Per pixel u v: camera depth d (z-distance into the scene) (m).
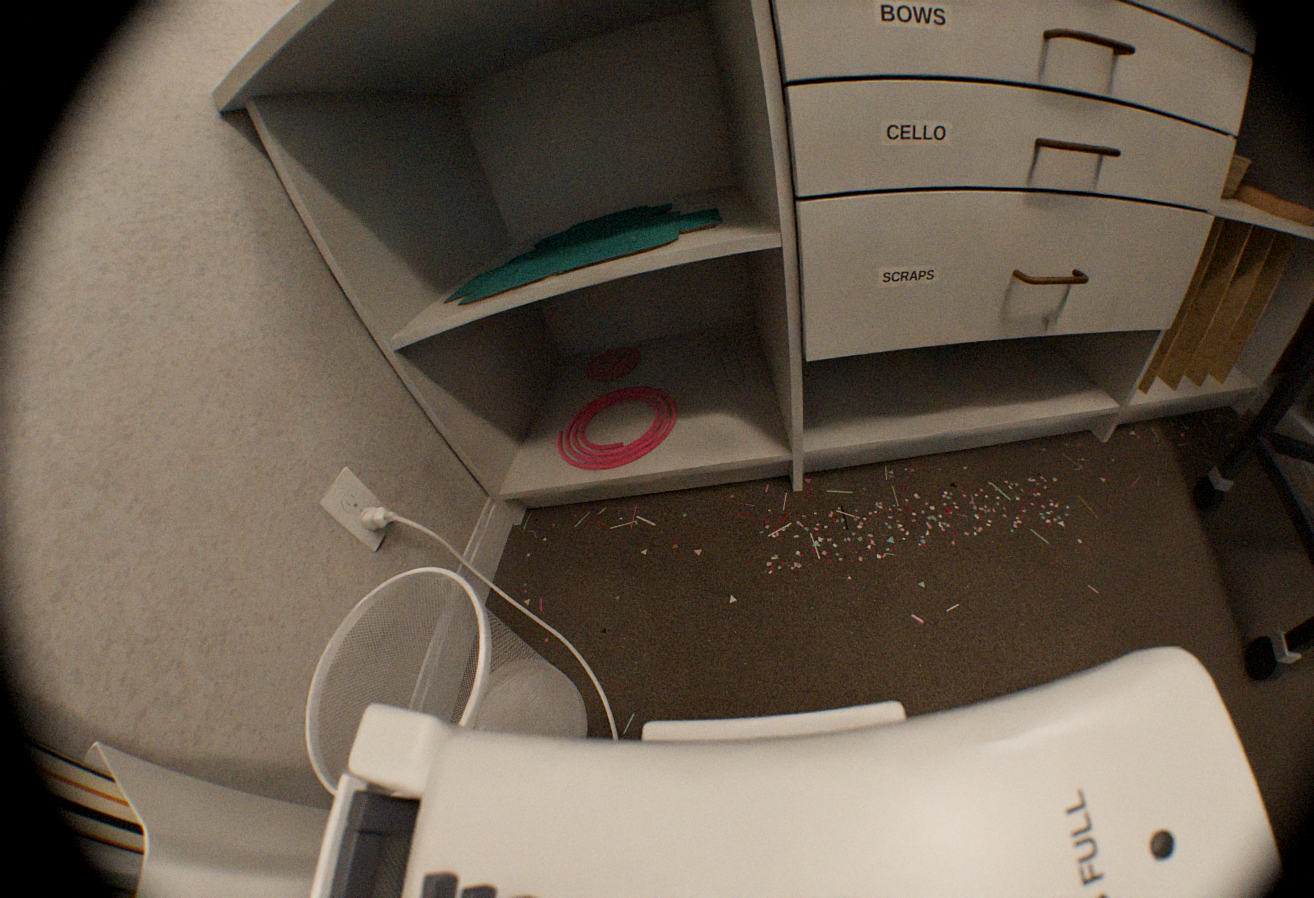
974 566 0.542
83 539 0.129
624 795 0.063
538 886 0.051
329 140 0.358
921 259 0.403
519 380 0.895
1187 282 0.345
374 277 0.475
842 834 0.051
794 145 0.329
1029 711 0.057
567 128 0.713
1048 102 0.249
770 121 0.325
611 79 0.641
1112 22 0.162
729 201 0.640
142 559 0.181
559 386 1.030
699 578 0.648
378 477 0.506
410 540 0.552
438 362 0.620
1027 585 0.492
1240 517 0.396
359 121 0.403
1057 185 0.310
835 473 0.744
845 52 0.258
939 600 0.522
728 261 0.949
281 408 0.356
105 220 0.126
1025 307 0.429
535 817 0.061
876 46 0.250
